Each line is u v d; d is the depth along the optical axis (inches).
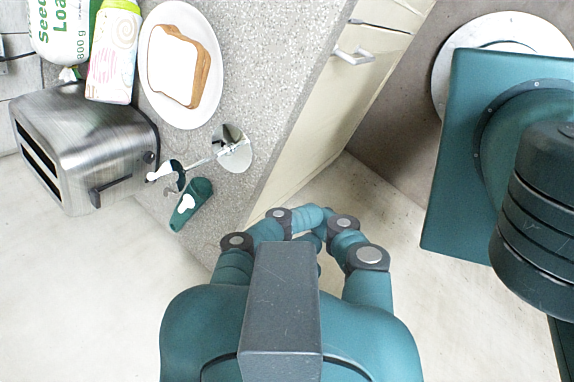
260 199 25.89
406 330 3.57
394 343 3.26
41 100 18.22
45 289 19.20
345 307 3.37
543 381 32.55
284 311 2.10
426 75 42.19
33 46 17.77
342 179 46.63
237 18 14.78
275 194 29.39
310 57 13.80
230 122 17.85
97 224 24.88
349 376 2.59
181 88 17.02
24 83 22.47
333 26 12.69
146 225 27.14
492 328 36.11
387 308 4.90
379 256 5.98
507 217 8.54
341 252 6.59
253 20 14.40
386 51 28.68
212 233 23.32
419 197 50.41
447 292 37.76
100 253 23.21
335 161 49.63
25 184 23.99
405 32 32.53
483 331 35.03
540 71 12.07
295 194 39.44
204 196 20.20
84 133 17.54
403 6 23.08
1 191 22.44
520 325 38.95
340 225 7.14
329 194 42.48
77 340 17.99
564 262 6.62
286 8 13.33
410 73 43.23
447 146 15.76
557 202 6.65
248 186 19.23
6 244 19.88
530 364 33.89
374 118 48.96
